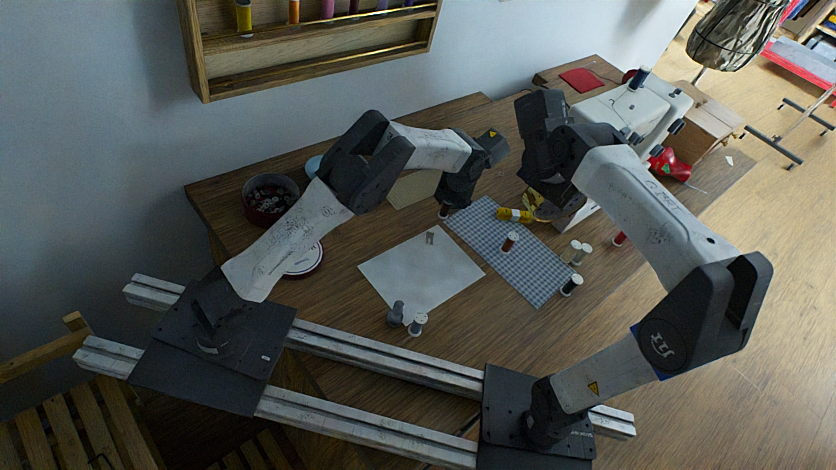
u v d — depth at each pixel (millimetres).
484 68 1433
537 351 916
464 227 1089
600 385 576
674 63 3946
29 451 970
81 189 841
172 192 982
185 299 773
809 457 1763
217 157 994
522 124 632
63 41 661
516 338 925
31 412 1015
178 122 873
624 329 1962
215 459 1323
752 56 1753
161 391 674
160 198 973
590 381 591
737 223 2643
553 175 616
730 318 454
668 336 449
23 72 656
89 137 783
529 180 739
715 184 1458
